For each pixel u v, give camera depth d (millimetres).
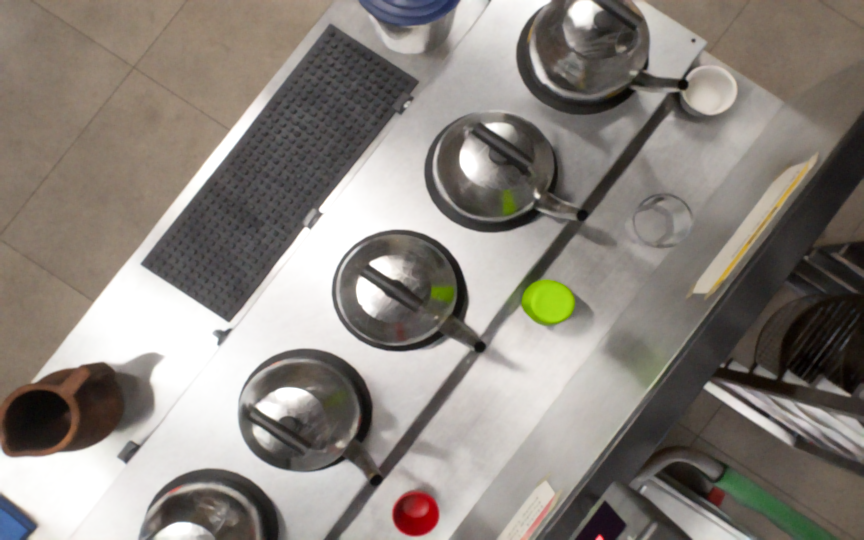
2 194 2208
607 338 1266
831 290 1772
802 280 1892
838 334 1639
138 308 1298
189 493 1144
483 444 1290
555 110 1242
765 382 1417
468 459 1289
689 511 1336
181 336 1296
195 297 1293
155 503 1219
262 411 1022
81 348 1296
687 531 1334
